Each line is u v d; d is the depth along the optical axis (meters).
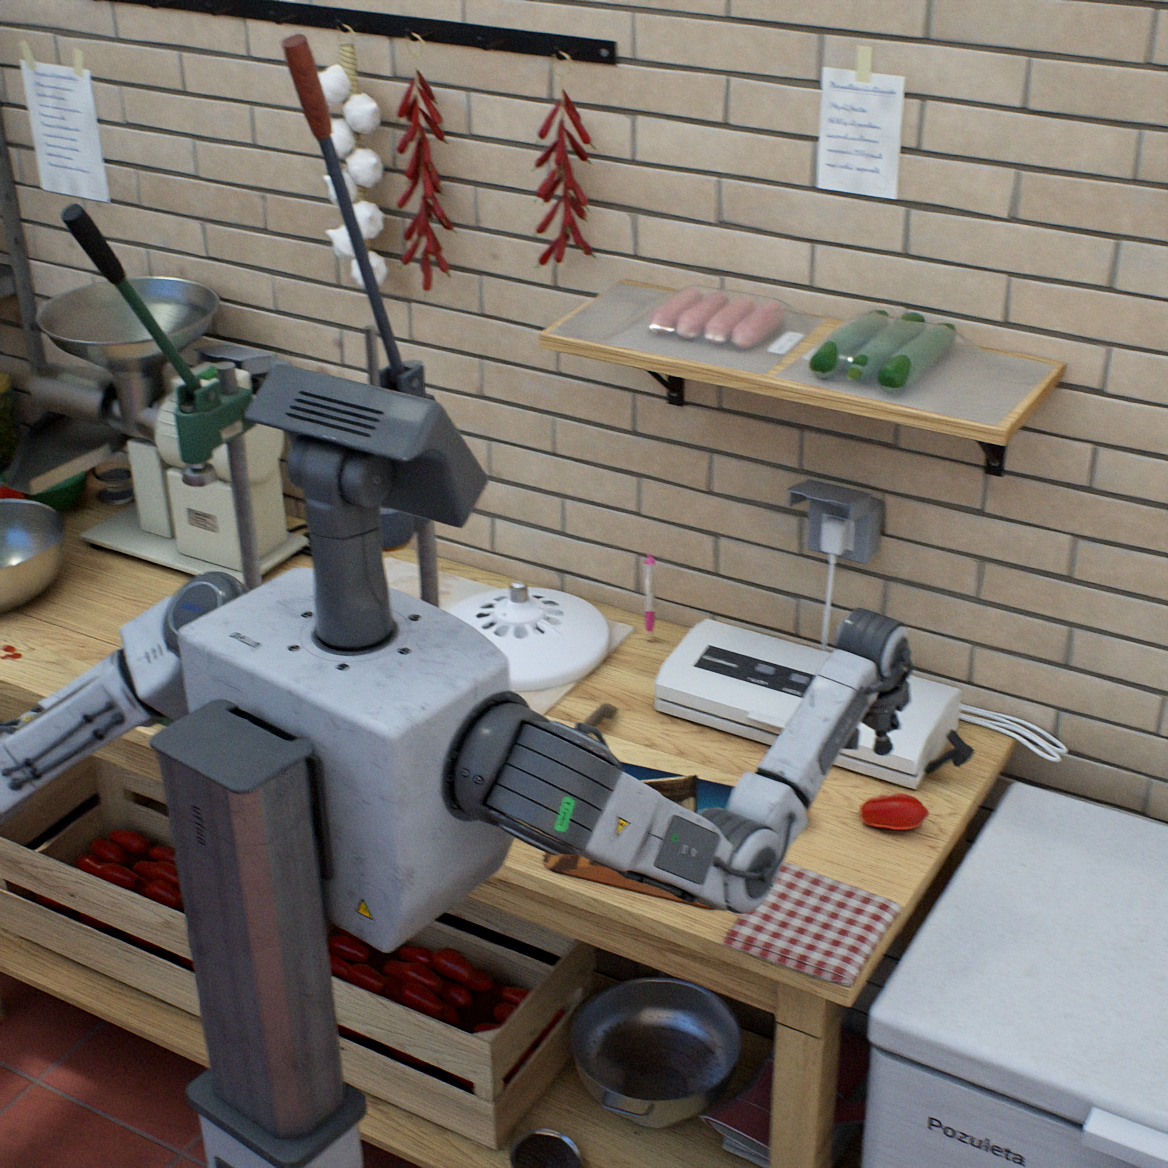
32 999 3.270
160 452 2.739
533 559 2.764
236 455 2.389
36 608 2.739
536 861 2.190
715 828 1.794
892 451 2.358
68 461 2.828
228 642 1.680
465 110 2.465
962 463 2.318
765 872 1.847
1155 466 2.179
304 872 1.635
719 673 2.422
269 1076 1.717
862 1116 2.602
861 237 2.244
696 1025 2.810
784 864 2.167
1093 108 2.028
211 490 2.723
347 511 1.598
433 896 1.674
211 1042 1.766
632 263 2.434
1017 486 2.287
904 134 2.156
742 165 2.286
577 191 2.383
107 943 2.971
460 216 2.548
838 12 2.130
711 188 2.322
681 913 2.103
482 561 2.821
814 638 2.557
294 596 1.752
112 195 2.879
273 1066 1.711
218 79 2.662
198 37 2.647
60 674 2.576
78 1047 3.163
